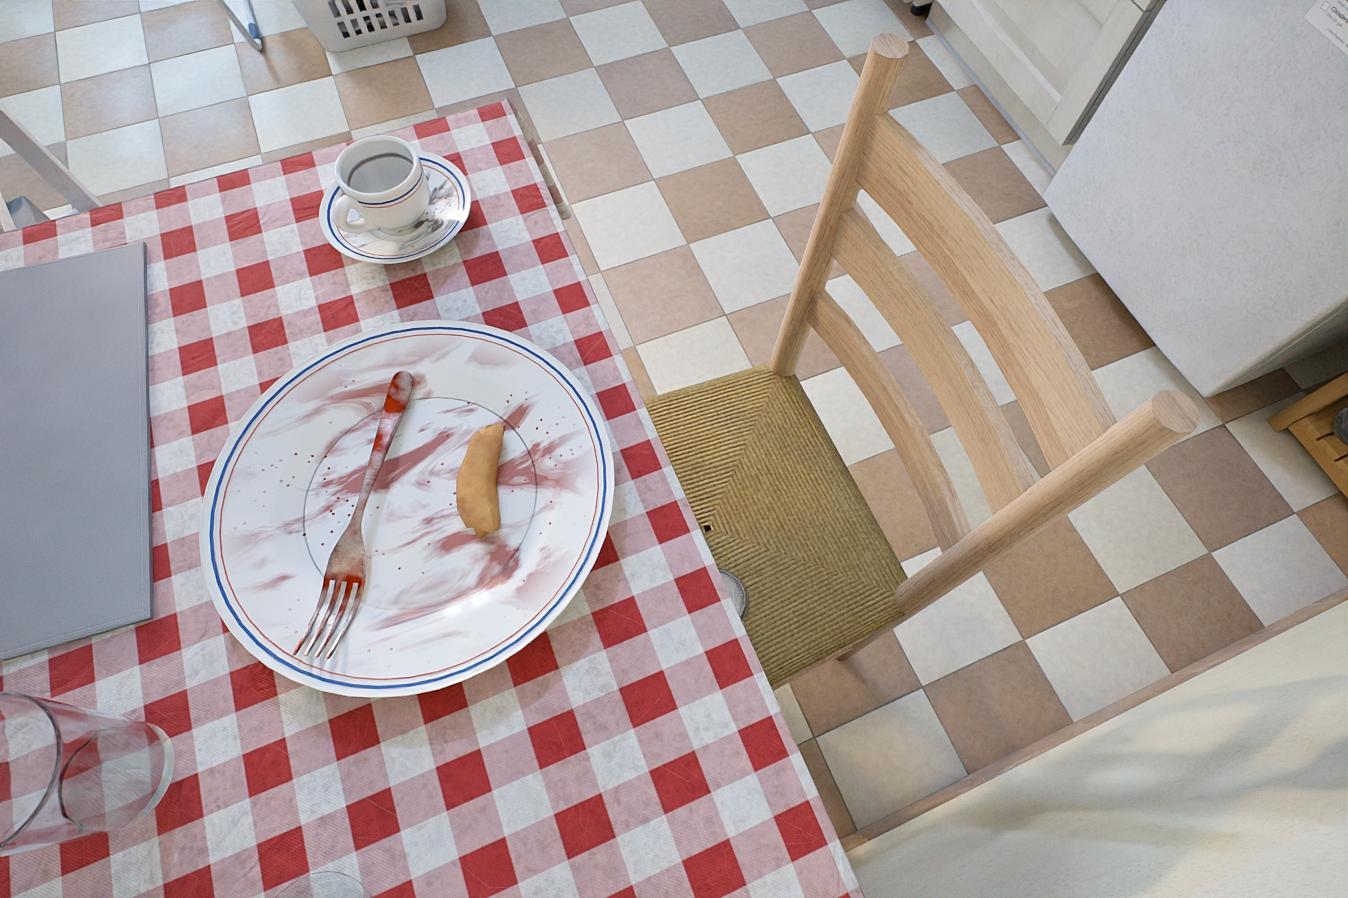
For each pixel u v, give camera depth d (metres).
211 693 0.425
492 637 0.423
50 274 0.541
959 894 0.629
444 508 0.470
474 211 0.581
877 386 0.709
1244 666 1.021
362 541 0.446
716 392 0.873
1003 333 0.513
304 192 0.585
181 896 0.383
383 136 0.534
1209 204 1.200
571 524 0.455
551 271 0.558
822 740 1.133
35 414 0.493
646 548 0.468
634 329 1.442
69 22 1.775
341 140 1.634
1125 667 1.191
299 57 1.743
